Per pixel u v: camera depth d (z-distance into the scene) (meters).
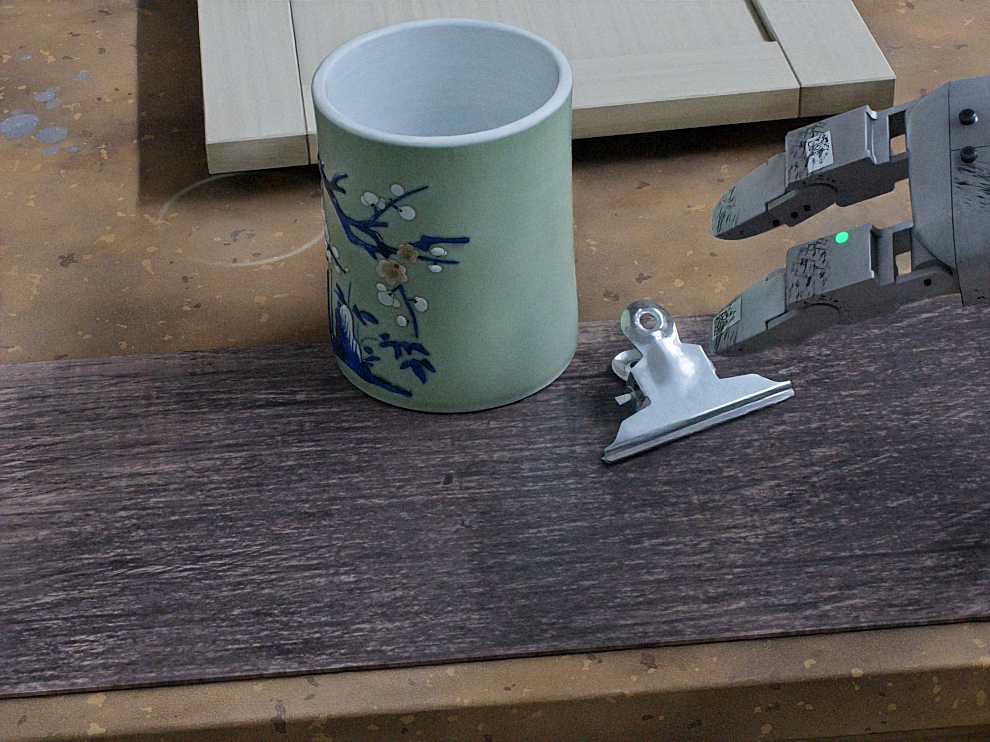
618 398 0.958
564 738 0.844
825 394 0.972
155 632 0.863
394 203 0.912
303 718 0.828
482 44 0.977
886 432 0.949
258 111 1.122
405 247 0.923
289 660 0.847
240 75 1.154
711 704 0.840
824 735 0.854
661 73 1.140
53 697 0.840
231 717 0.828
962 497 0.912
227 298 1.054
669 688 0.834
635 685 0.835
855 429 0.952
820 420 0.957
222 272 1.073
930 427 0.951
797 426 0.955
